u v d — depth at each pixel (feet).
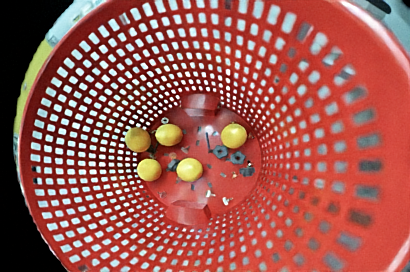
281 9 0.317
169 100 1.165
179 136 1.137
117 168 0.908
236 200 1.147
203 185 1.173
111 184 0.789
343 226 0.253
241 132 1.061
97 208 0.561
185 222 0.934
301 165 0.564
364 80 0.246
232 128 1.057
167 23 1.715
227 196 1.154
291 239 0.388
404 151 0.165
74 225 0.329
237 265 0.425
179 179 1.143
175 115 1.310
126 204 1.138
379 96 0.219
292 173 0.627
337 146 1.283
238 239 0.620
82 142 0.620
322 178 0.414
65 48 0.260
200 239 0.729
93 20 0.275
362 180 0.260
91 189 0.603
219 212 1.123
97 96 0.646
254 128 1.212
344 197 0.298
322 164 1.244
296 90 0.524
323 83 0.383
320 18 0.255
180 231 0.819
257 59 0.596
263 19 0.394
